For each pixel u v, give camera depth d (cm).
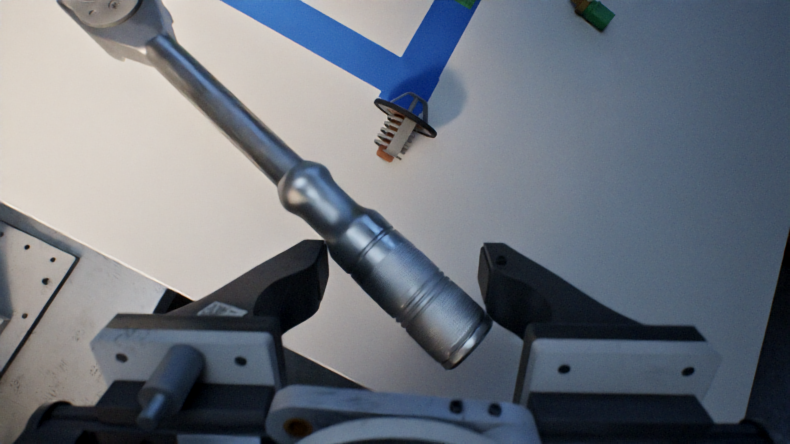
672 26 44.6
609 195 39.2
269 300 14.0
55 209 30.9
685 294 38.6
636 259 38.4
